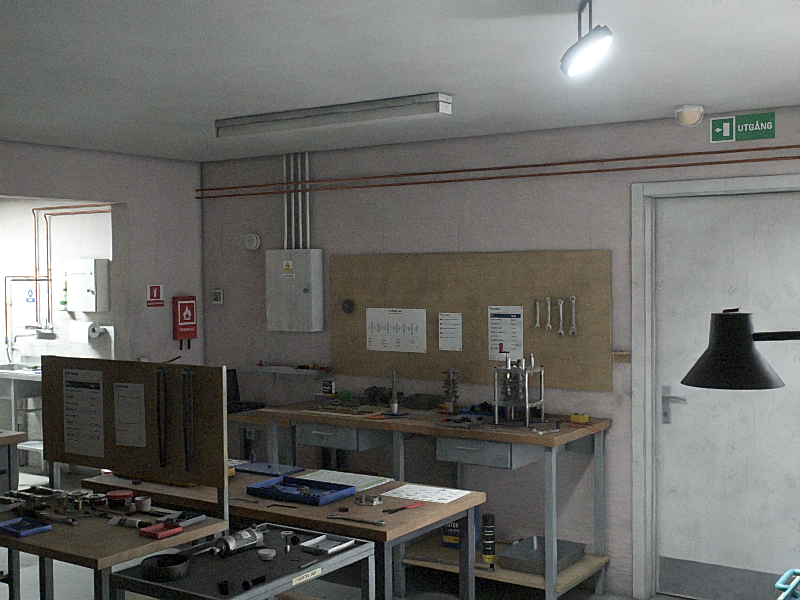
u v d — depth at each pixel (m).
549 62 3.525
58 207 8.224
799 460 4.691
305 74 3.695
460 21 2.924
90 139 5.454
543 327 5.276
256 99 4.228
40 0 2.649
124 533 2.968
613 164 5.048
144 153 6.133
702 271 4.920
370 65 3.544
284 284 6.143
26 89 3.939
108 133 5.224
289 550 2.885
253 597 2.512
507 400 4.946
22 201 8.576
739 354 1.454
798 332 1.435
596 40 2.647
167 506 3.533
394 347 5.815
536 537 5.219
